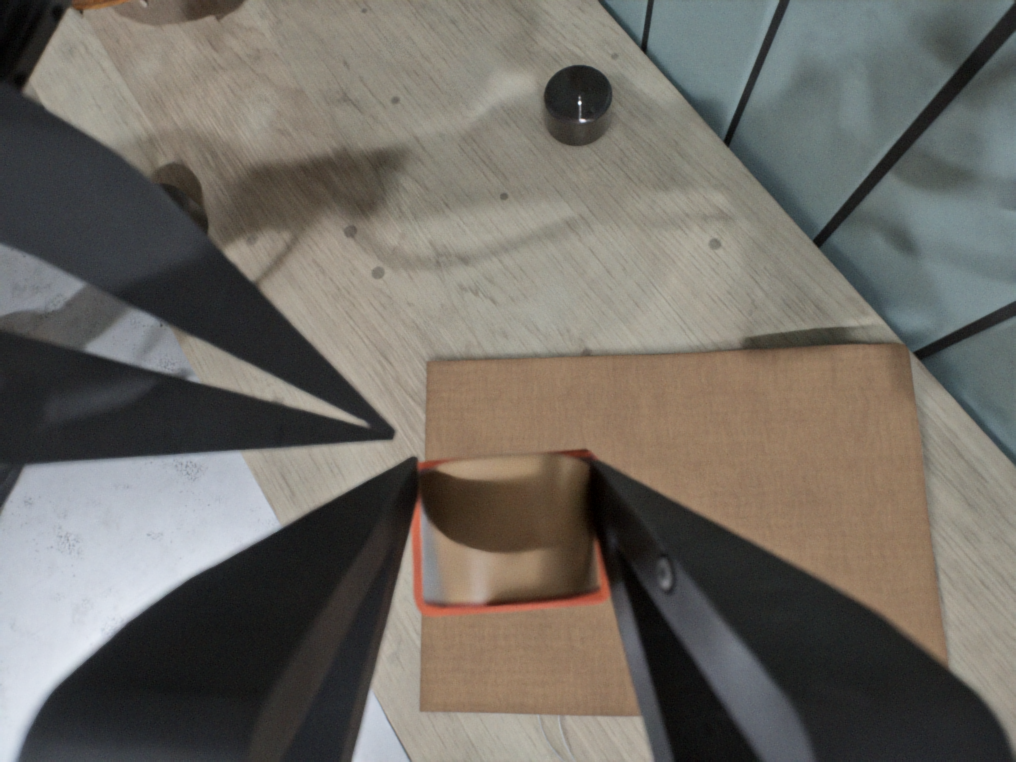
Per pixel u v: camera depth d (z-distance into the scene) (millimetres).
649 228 446
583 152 463
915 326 413
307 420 113
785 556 385
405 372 436
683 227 444
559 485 116
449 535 114
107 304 592
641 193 452
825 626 75
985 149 296
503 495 112
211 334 105
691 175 452
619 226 448
